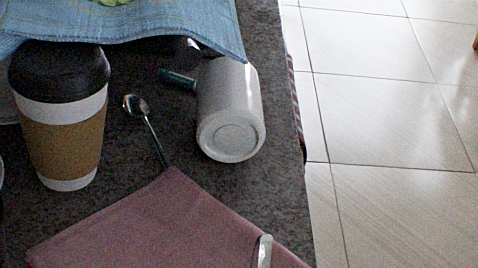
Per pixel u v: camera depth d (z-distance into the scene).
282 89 0.593
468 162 1.947
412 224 1.724
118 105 0.549
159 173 0.493
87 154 0.444
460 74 2.323
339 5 2.609
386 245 1.658
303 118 2.020
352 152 1.923
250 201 0.481
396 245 1.661
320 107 2.074
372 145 1.958
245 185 0.493
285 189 0.495
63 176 0.449
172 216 0.450
